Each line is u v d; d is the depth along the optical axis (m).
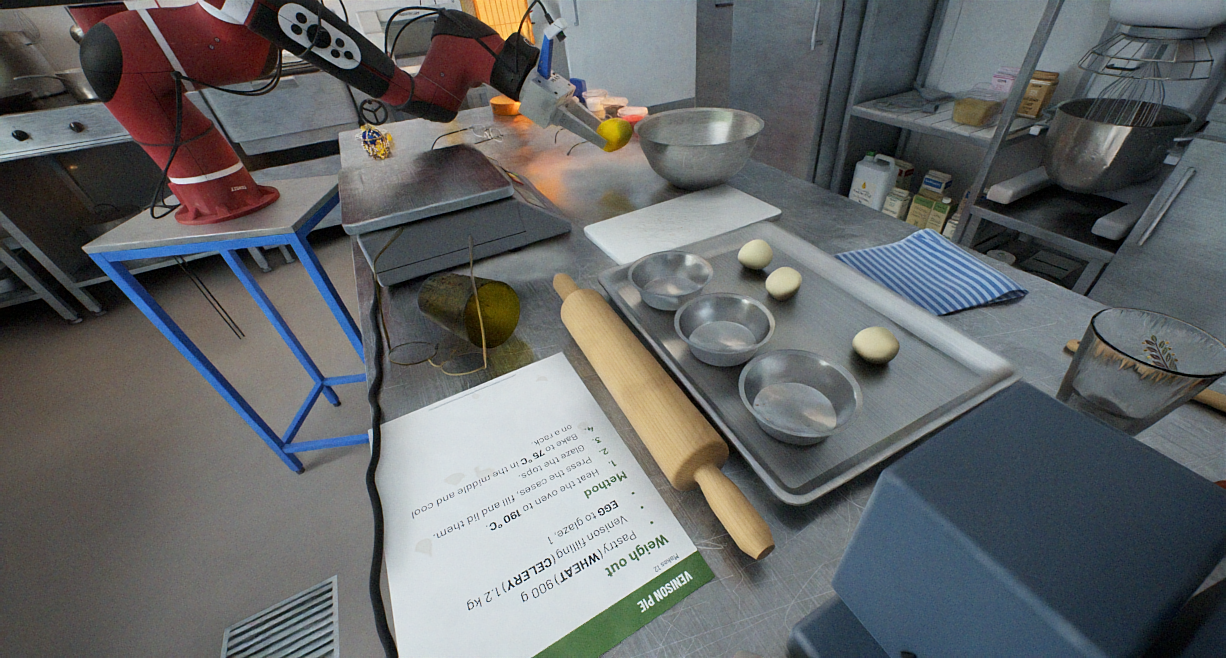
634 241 0.708
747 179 0.905
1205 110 1.534
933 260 0.630
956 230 1.882
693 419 0.377
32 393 1.901
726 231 0.716
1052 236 1.552
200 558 1.311
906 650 0.192
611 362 0.443
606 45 3.305
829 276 0.619
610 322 0.482
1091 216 1.618
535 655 0.301
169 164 0.951
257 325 2.190
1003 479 0.161
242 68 0.934
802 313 0.564
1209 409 0.422
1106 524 0.147
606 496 0.386
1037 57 1.478
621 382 0.425
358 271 0.707
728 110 0.916
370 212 0.602
